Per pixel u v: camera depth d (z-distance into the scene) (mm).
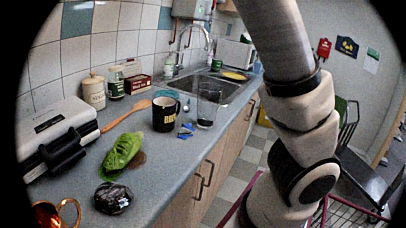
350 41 1910
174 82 1065
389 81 1800
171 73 1050
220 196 1468
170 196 376
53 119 326
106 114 605
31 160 243
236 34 2290
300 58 162
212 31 1576
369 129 2289
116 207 285
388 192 1111
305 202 262
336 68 2218
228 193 1511
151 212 322
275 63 175
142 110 678
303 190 245
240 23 2277
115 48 699
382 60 1743
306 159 227
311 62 170
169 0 872
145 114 656
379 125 2162
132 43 786
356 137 2462
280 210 290
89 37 535
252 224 338
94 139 447
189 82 1241
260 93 229
